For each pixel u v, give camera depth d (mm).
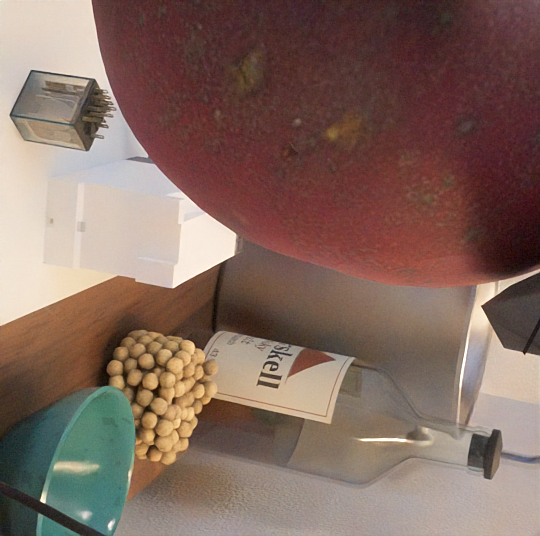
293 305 847
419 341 816
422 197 140
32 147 569
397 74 133
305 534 801
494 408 1107
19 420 602
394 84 133
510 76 135
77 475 642
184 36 138
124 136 667
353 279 836
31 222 581
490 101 135
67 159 606
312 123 136
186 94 141
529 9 135
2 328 574
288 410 747
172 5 138
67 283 631
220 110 139
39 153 577
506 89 136
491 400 1129
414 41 132
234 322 866
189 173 150
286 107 136
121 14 144
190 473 879
